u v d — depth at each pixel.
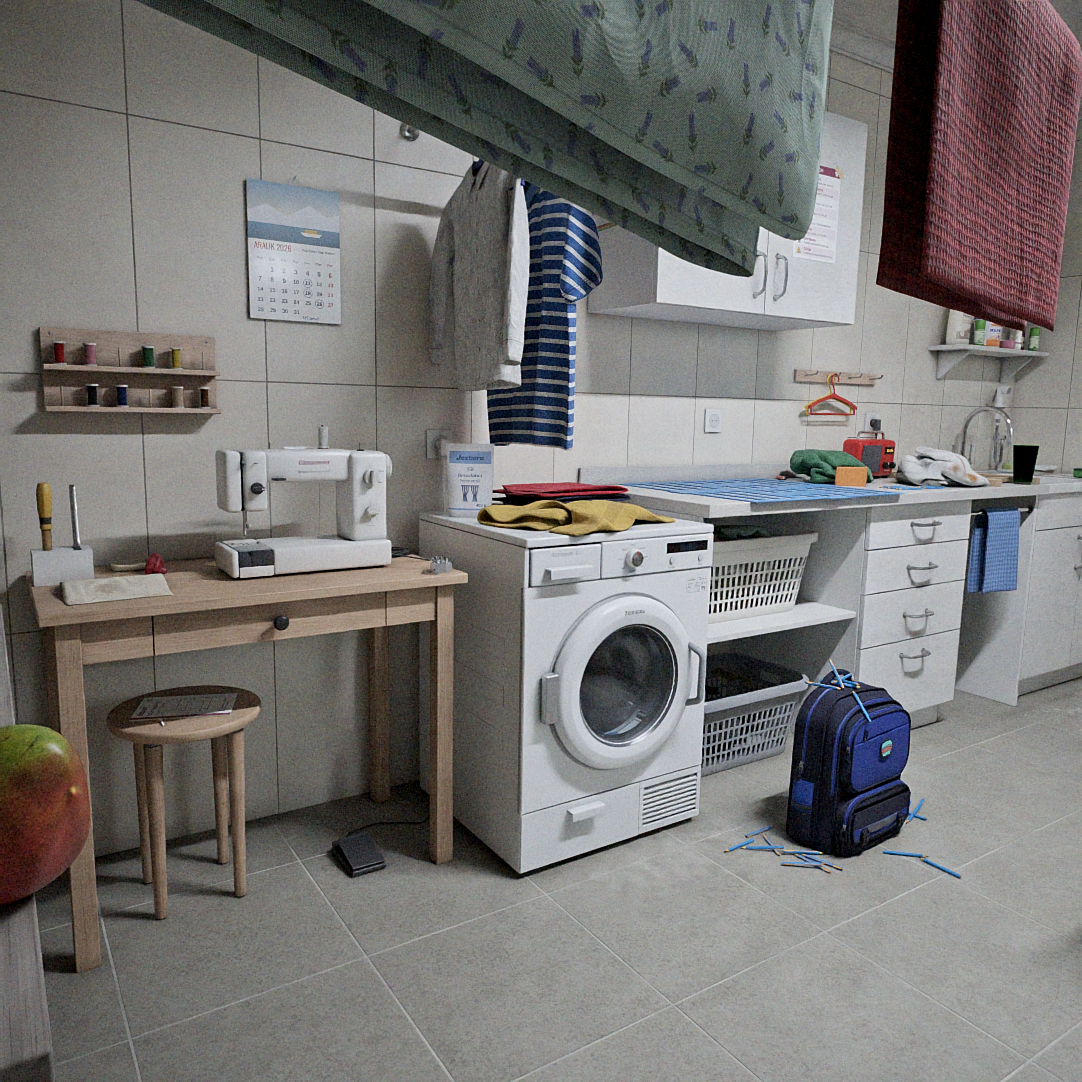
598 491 2.485
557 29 0.347
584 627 2.066
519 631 2.022
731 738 2.745
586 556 2.071
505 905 1.994
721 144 0.442
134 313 2.050
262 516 2.281
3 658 1.214
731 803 2.540
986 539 3.250
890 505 2.766
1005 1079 1.499
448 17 0.312
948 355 3.781
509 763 2.103
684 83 0.414
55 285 1.954
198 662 2.241
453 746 2.359
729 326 3.112
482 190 2.144
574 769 2.144
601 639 2.088
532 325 2.252
